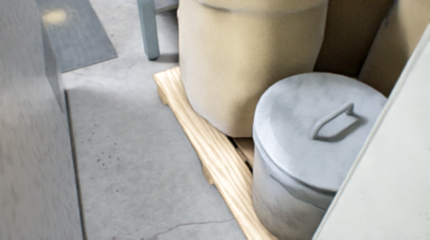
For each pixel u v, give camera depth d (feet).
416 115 0.978
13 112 1.702
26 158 1.728
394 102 1.031
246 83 2.601
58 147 2.567
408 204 1.116
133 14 4.664
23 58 2.170
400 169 1.097
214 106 2.917
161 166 3.284
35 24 2.859
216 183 2.965
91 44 4.277
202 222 2.966
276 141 2.100
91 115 3.633
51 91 2.836
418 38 2.265
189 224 2.954
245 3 2.162
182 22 2.768
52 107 2.713
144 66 4.079
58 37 4.335
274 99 2.299
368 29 3.144
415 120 0.987
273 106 2.267
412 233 1.143
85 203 3.051
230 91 2.690
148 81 3.936
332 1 3.073
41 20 3.207
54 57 3.441
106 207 3.032
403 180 1.101
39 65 2.611
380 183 1.197
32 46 2.527
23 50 2.222
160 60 4.144
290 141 2.114
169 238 2.880
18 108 1.801
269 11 2.202
